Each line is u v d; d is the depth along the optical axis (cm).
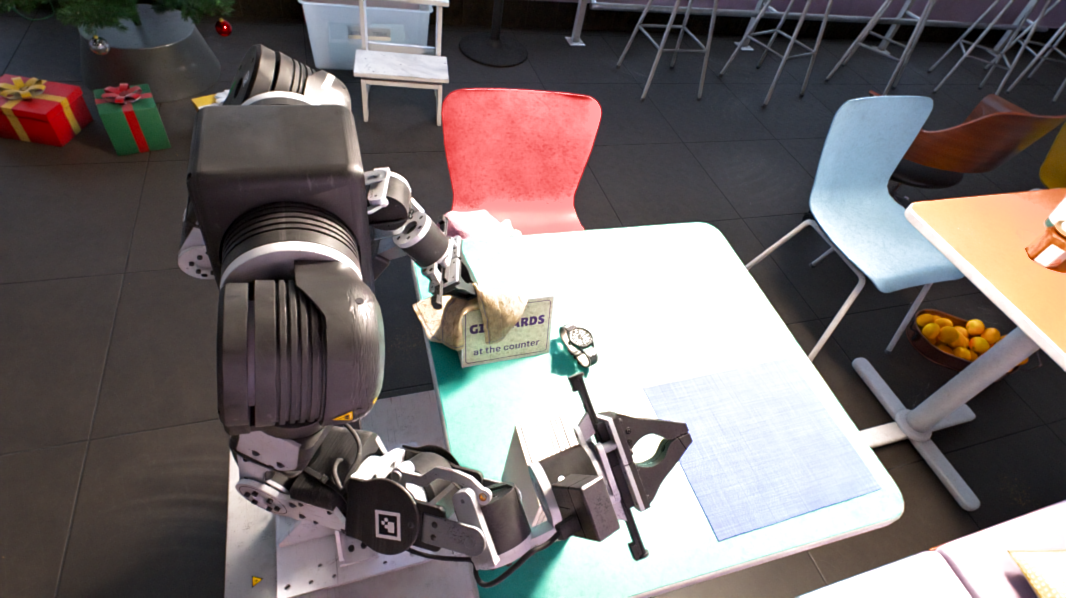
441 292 74.7
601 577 72.8
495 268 106.5
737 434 90.7
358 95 273.3
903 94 386.6
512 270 106.9
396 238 74.6
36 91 212.6
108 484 139.6
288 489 51.9
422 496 49.8
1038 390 216.5
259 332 34.0
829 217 190.5
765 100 336.1
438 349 92.1
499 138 149.3
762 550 78.8
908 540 165.7
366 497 47.6
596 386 92.5
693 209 257.2
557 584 71.4
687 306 108.3
